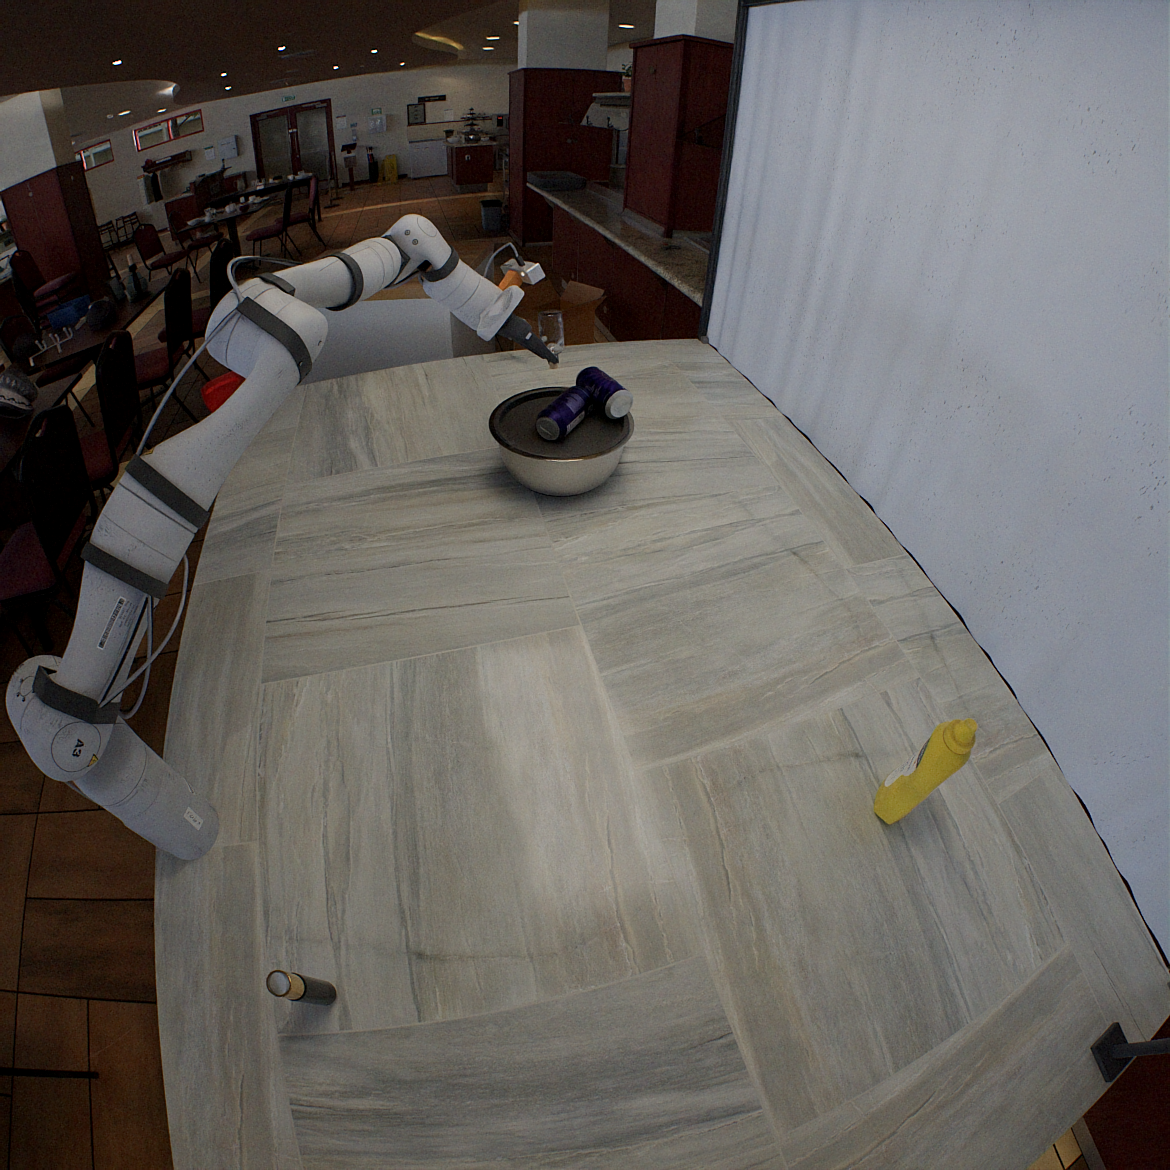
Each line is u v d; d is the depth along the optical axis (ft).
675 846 2.037
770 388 4.424
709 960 1.720
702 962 1.716
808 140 2.997
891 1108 1.239
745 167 3.805
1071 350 1.806
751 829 2.082
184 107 23.693
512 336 2.661
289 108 27.323
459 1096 1.341
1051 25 1.145
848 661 2.665
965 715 2.431
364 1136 1.188
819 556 3.180
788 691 2.542
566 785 2.207
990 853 1.920
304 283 1.681
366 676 2.512
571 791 2.190
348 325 5.611
